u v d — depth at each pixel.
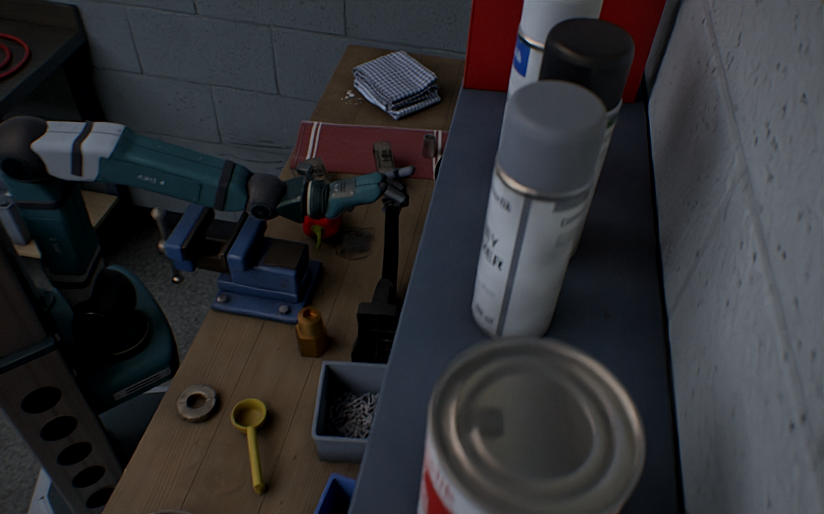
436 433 0.349
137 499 0.959
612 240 0.633
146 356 1.336
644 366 0.535
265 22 1.930
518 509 0.323
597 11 0.554
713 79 0.559
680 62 0.680
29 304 1.069
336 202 1.092
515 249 0.472
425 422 0.491
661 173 0.681
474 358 0.383
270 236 1.334
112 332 1.322
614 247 0.627
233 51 2.016
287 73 2.034
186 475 0.986
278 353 1.142
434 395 0.360
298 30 1.931
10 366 1.092
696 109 0.594
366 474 0.462
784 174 0.390
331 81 1.731
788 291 0.360
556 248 0.470
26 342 1.103
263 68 2.037
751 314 0.404
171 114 2.228
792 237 0.366
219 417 1.053
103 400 1.303
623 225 0.648
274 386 1.096
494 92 0.800
